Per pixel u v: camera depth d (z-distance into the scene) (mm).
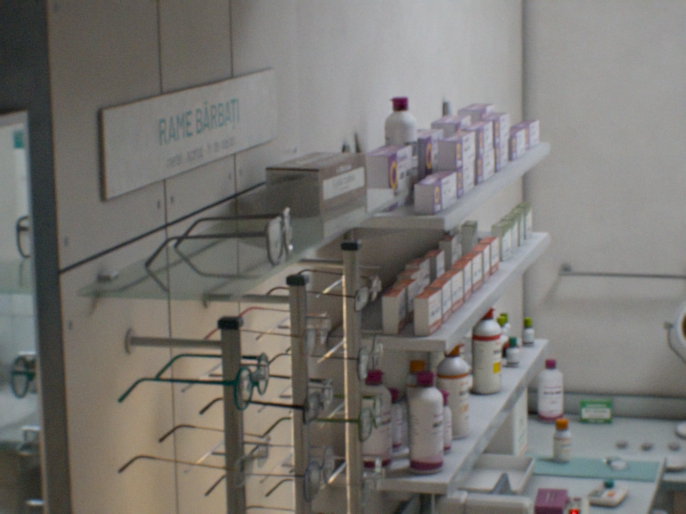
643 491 3635
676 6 4514
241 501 2007
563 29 4603
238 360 1981
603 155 4632
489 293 3194
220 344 1983
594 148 4635
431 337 2848
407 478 2897
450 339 2862
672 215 4610
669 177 4595
